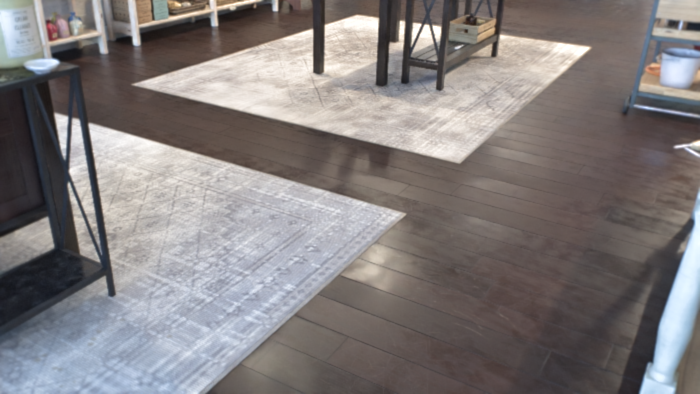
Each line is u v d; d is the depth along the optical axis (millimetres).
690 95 3509
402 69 4048
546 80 4230
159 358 1750
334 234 2369
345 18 5880
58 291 1842
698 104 3483
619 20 6073
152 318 1903
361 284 2093
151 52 4634
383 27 3865
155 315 1916
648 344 1864
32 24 1628
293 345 1817
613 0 7046
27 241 2275
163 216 2460
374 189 2726
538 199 2679
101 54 4545
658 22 3589
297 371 1723
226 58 4528
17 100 1910
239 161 2952
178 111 3535
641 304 2037
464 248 2312
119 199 2576
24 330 1844
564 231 2442
